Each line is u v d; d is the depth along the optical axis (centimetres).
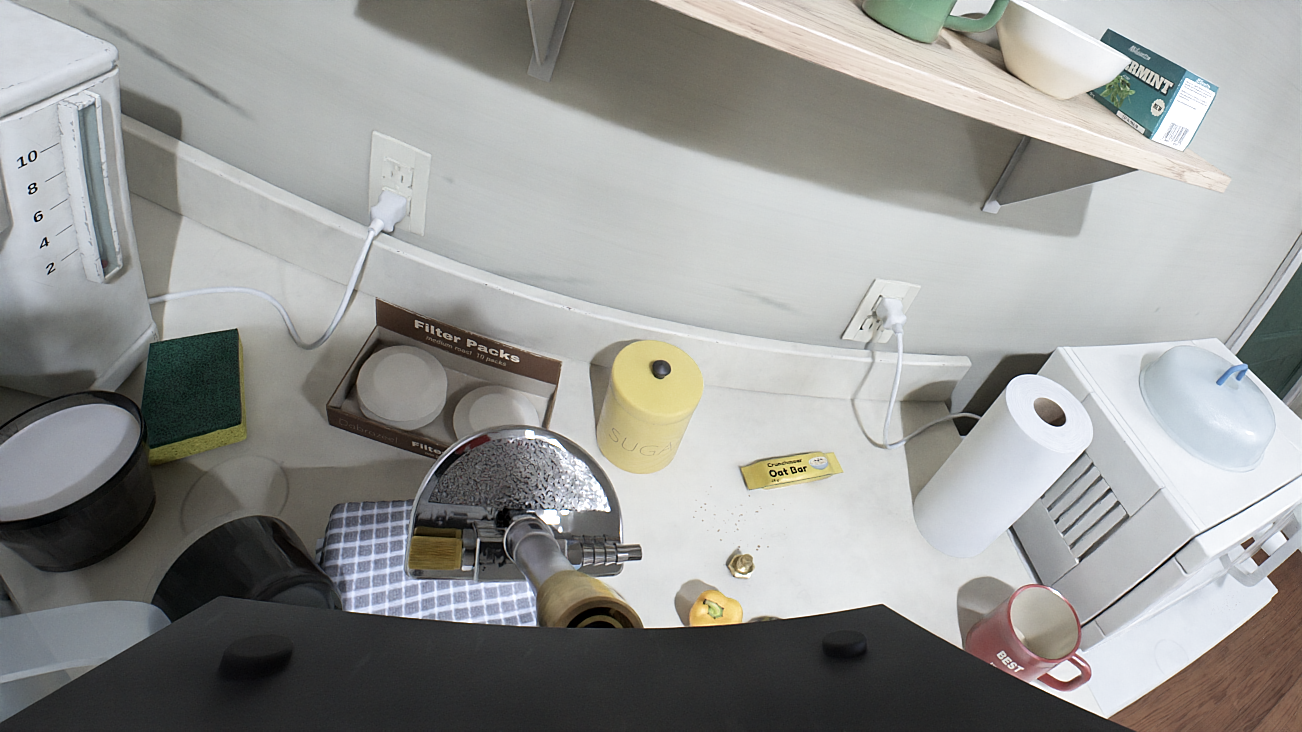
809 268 59.5
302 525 16.9
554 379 41.0
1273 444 56.4
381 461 24.8
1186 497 43.3
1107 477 49.6
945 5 41.6
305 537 16.5
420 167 39.6
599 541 13.4
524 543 9.5
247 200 29.5
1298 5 80.1
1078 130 39.7
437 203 41.5
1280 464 52.2
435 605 16.5
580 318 46.9
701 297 55.5
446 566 8.9
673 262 53.1
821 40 30.6
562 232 47.5
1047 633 34.7
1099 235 76.4
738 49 49.8
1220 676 82.2
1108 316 84.8
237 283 26.6
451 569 9.0
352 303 34.7
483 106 41.6
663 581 30.2
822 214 58.1
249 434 18.8
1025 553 52.5
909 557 43.1
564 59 43.8
